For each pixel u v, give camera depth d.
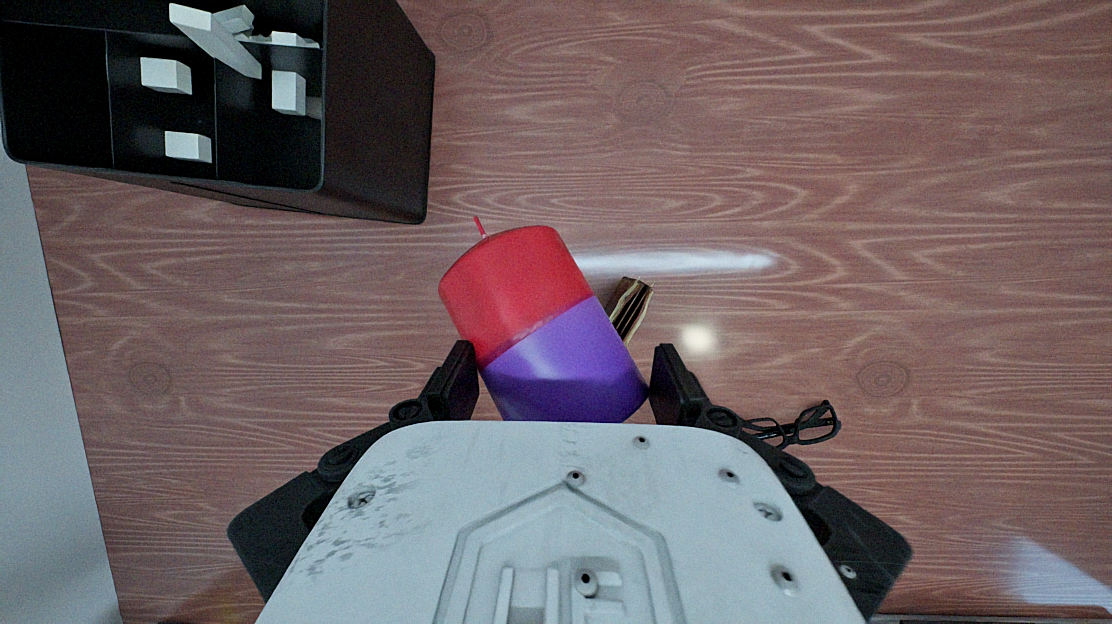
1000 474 0.456
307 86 0.315
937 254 0.423
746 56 0.403
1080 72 0.389
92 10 0.307
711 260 0.436
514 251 0.143
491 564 0.058
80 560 0.508
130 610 0.551
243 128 0.283
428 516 0.065
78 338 0.490
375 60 0.304
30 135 0.281
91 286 0.479
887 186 0.415
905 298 0.431
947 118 0.402
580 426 0.086
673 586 0.055
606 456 0.077
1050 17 0.383
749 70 0.405
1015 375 0.438
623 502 0.067
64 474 0.493
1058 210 0.410
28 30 0.268
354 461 0.100
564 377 0.135
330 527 0.064
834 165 0.414
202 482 0.513
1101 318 0.424
